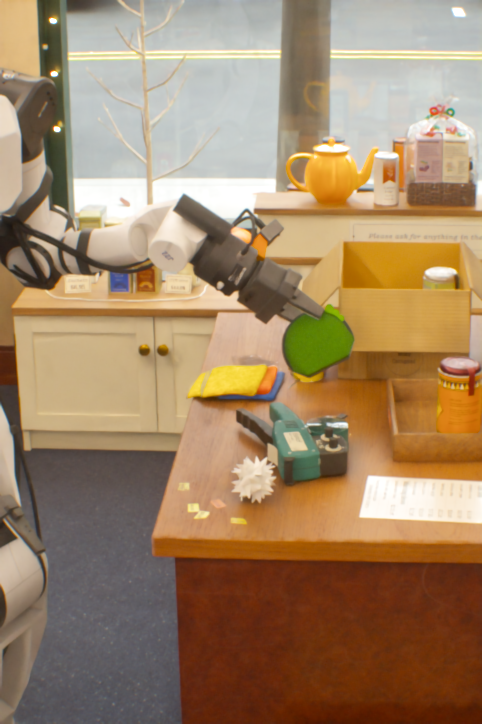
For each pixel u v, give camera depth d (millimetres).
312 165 4074
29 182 2386
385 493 2231
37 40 4505
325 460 2274
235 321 2975
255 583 2143
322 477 2289
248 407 2556
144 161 4371
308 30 6496
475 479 2272
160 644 3375
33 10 4474
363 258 2906
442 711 2196
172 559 3758
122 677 3245
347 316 2596
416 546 2090
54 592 3604
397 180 4057
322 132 6664
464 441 2324
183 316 4183
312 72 6547
